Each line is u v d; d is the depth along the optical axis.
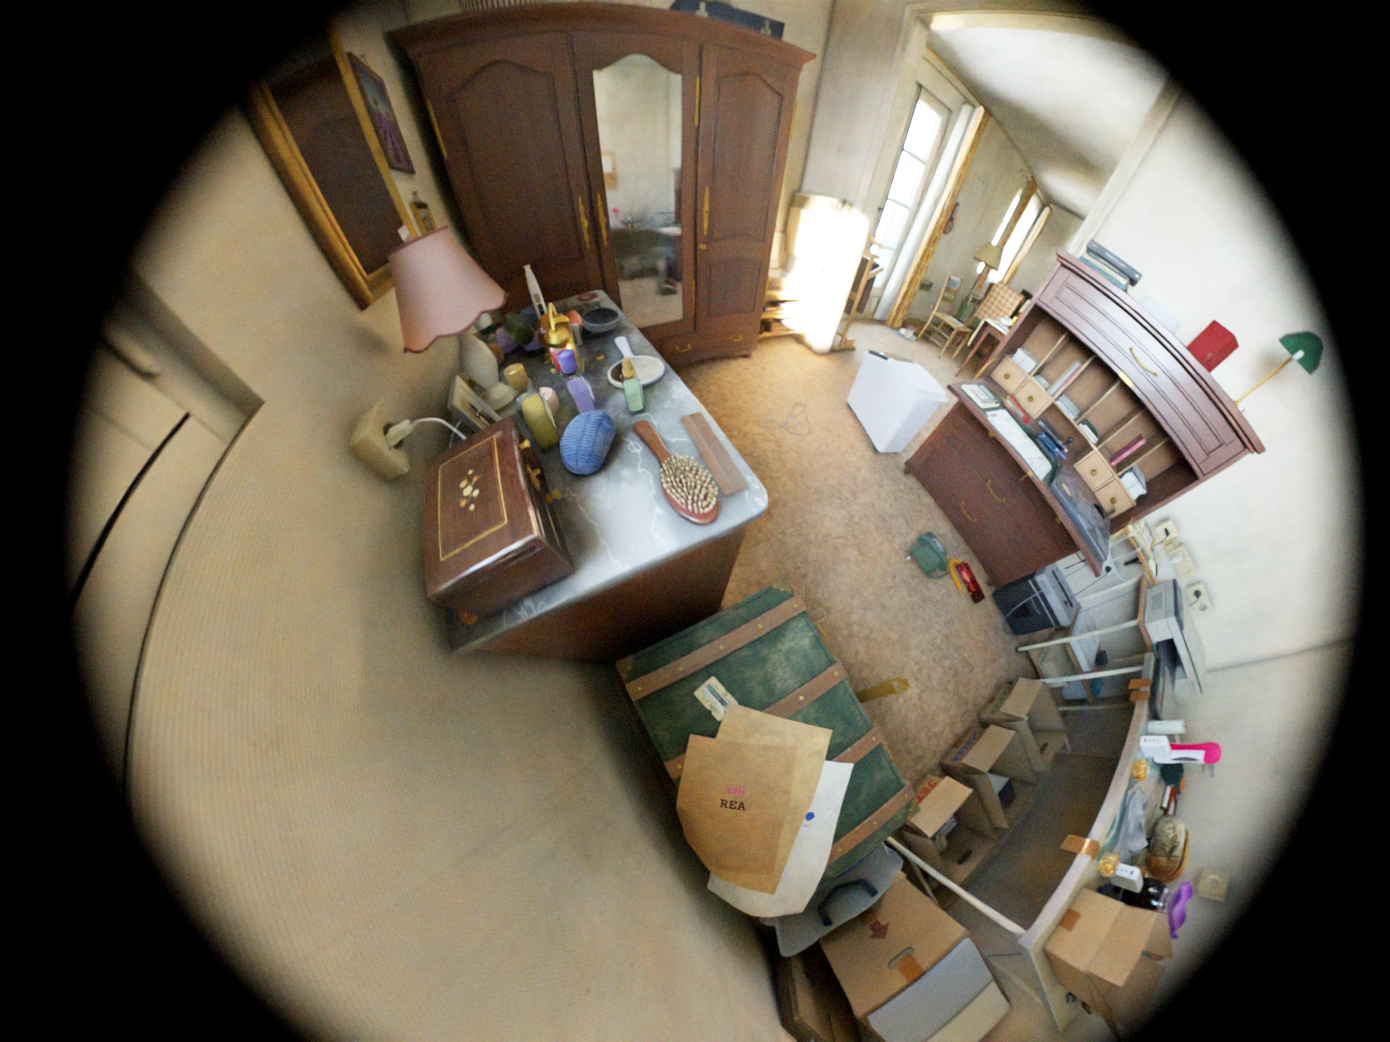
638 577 0.398
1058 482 0.583
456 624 0.283
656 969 0.165
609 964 0.133
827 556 1.297
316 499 0.139
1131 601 0.619
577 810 0.338
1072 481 0.602
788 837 0.443
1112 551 0.703
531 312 0.657
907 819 0.444
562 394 0.476
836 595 1.214
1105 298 0.297
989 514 1.126
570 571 0.315
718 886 0.402
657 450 0.401
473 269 0.245
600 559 0.336
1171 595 0.356
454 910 0.078
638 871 0.342
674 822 0.647
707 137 0.606
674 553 0.350
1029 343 0.767
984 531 1.188
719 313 1.544
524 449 0.315
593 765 0.482
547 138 0.417
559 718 0.473
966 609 1.196
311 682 0.091
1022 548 0.995
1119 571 0.676
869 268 1.492
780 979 0.276
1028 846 0.458
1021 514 0.960
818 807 0.475
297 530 0.113
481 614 0.273
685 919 0.317
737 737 0.544
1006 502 1.020
